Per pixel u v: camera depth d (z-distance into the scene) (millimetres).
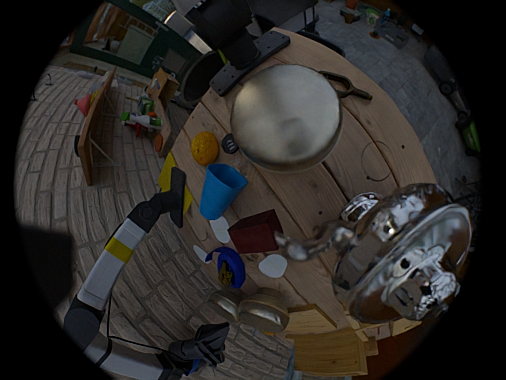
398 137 80
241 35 91
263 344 244
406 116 410
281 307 156
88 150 158
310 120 74
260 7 239
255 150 101
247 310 156
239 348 195
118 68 562
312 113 72
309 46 107
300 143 82
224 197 165
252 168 199
